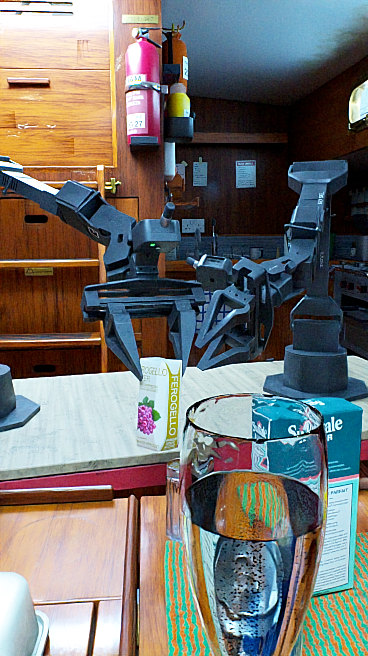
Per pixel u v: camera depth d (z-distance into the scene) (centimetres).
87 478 75.5
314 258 74.2
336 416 45.4
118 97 180.5
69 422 90.3
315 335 105.5
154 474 77.9
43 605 47.7
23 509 64.5
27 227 185.3
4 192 77.1
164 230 57.8
